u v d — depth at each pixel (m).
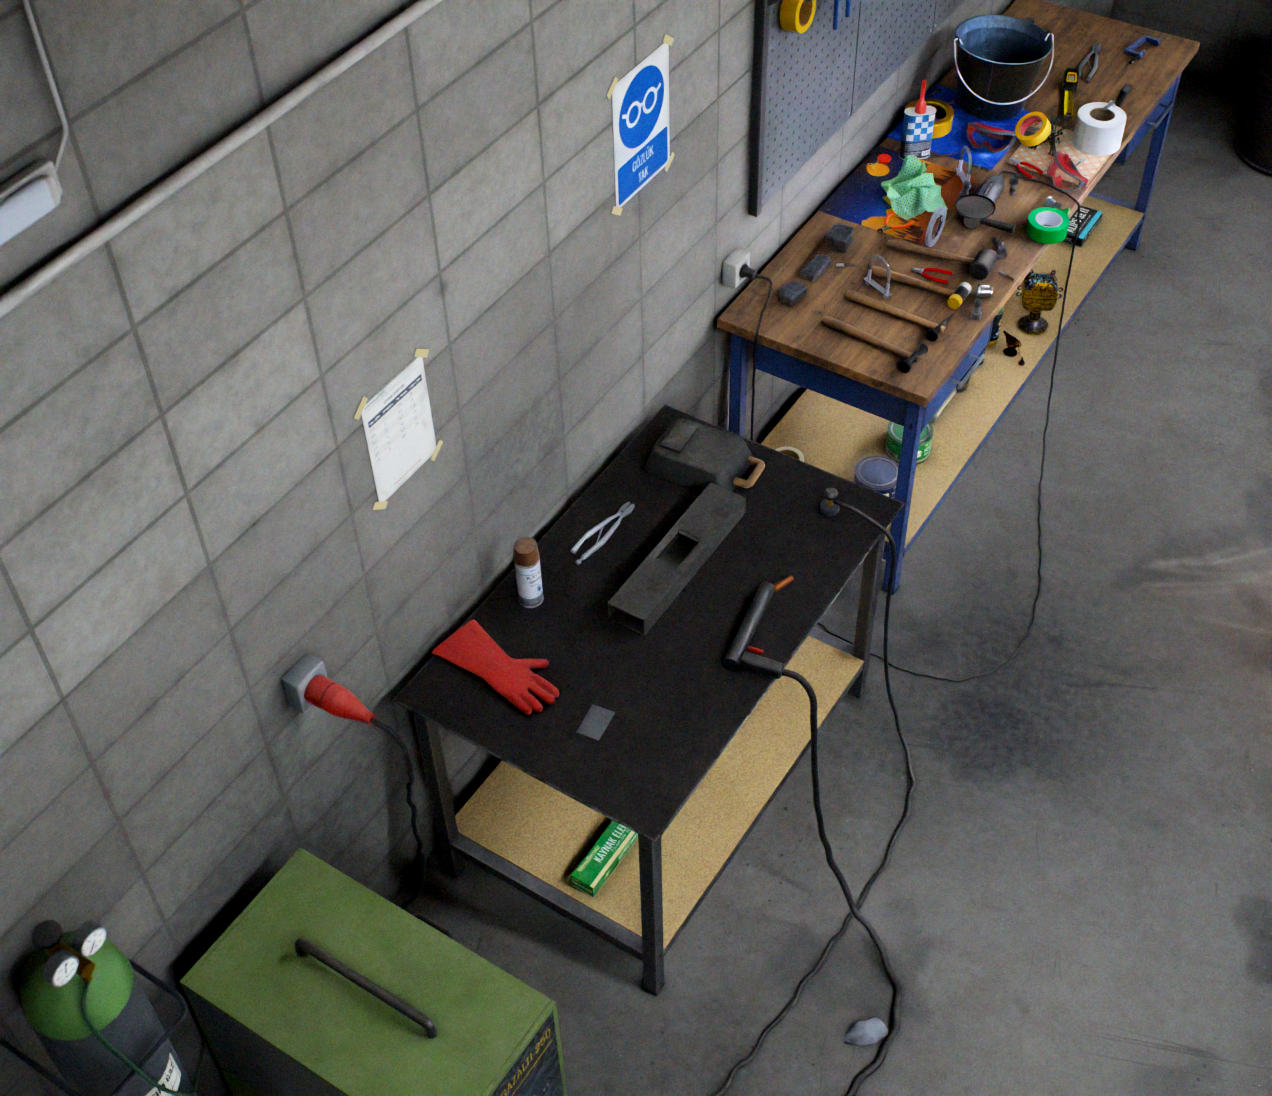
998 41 5.489
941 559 5.269
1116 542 5.293
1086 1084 4.043
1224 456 5.549
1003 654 4.990
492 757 4.676
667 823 3.674
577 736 3.850
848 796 4.653
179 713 3.287
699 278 4.613
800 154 4.834
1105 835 4.535
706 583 4.169
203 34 2.622
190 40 2.603
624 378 4.448
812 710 3.944
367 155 3.105
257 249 2.939
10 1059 3.254
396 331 3.419
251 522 3.244
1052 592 5.156
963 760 4.725
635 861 4.323
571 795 3.735
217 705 3.391
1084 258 6.039
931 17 5.318
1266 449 5.565
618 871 4.304
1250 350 5.921
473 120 3.360
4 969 3.124
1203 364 5.877
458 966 3.513
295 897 3.644
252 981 3.505
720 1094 4.048
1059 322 5.790
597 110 3.771
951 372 4.617
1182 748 4.727
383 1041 3.400
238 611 3.325
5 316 2.498
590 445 4.429
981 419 5.457
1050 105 5.493
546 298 3.909
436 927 3.643
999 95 5.340
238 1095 3.890
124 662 3.073
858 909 4.392
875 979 4.259
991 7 5.847
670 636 4.051
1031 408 5.748
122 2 2.455
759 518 4.321
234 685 3.416
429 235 3.386
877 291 4.837
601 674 3.976
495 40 3.317
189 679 3.271
